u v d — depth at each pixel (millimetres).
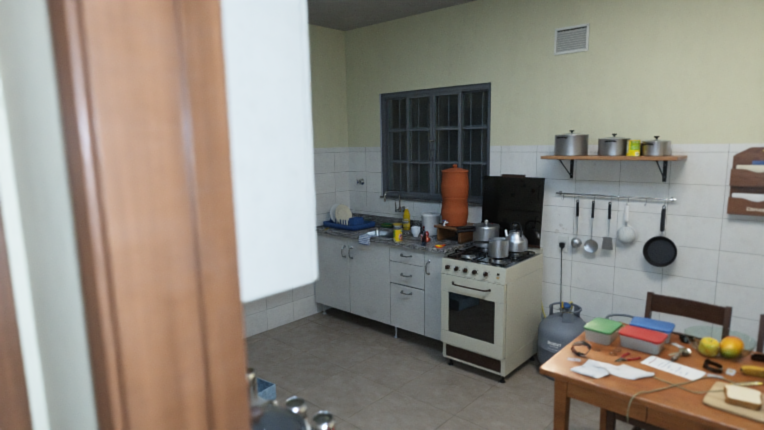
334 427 1298
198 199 584
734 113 2892
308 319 4803
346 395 3351
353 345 4170
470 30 3971
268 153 908
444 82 4200
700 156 3031
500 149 3930
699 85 2988
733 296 3013
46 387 809
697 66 2983
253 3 856
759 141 2831
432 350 4041
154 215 560
